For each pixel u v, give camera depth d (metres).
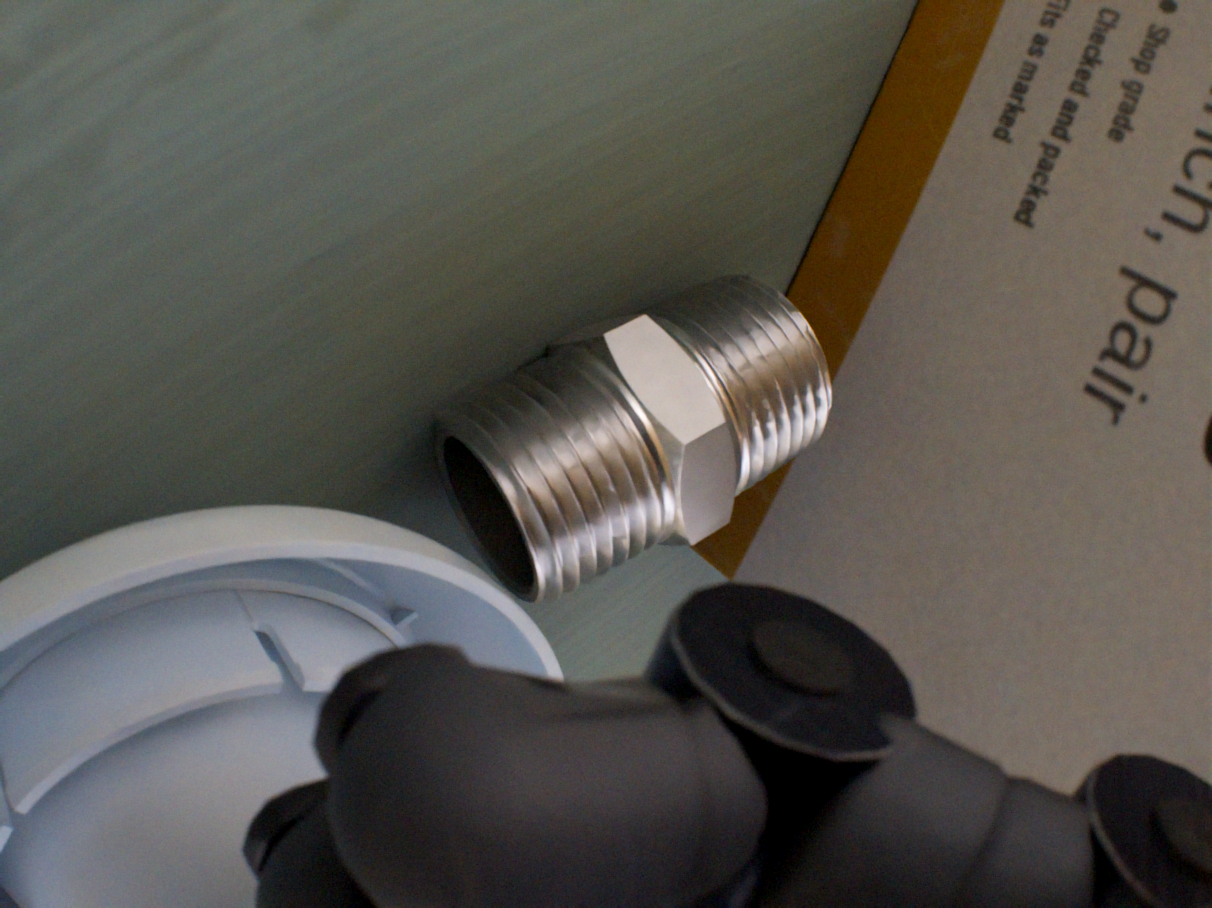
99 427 0.079
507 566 0.101
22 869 0.072
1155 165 0.088
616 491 0.089
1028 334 0.099
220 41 0.069
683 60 0.096
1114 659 0.088
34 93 0.062
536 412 0.090
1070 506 0.093
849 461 0.113
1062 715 0.091
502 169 0.091
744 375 0.096
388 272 0.089
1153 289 0.088
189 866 0.070
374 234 0.087
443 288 0.094
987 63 0.104
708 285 0.104
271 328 0.085
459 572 0.083
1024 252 0.099
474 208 0.091
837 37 0.107
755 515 0.122
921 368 0.108
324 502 0.097
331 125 0.079
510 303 0.099
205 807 0.072
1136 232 0.090
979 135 0.104
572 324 0.105
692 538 0.097
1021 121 0.100
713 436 0.092
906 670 0.105
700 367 0.094
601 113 0.094
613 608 0.133
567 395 0.091
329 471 0.096
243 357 0.085
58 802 0.071
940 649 0.102
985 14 0.104
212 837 0.071
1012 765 0.094
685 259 0.110
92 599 0.063
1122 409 0.090
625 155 0.098
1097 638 0.090
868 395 0.112
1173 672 0.083
